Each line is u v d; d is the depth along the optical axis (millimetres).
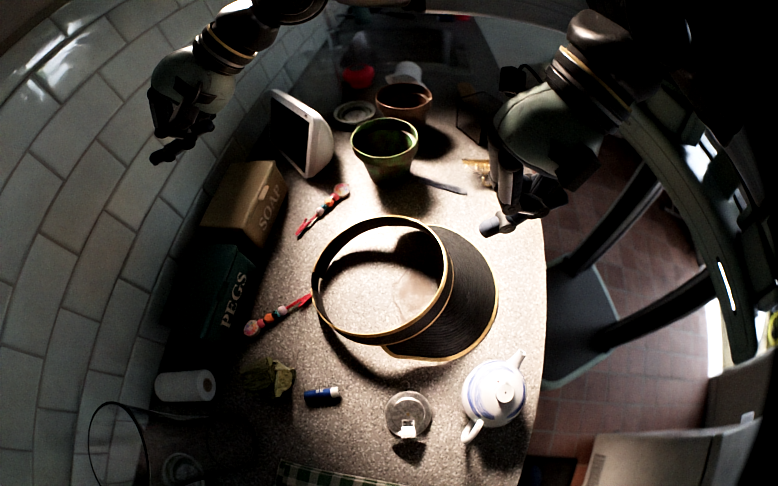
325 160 507
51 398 261
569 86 83
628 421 733
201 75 191
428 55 831
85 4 136
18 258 209
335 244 428
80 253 300
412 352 355
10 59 92
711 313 547
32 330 237
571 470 781
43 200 227
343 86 643
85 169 274
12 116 141
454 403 332
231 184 477
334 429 363
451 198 437
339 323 416
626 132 247
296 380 403
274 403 399
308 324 429
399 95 482
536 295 344
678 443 249
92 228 311
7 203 178
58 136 217
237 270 437
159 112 220
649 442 403
